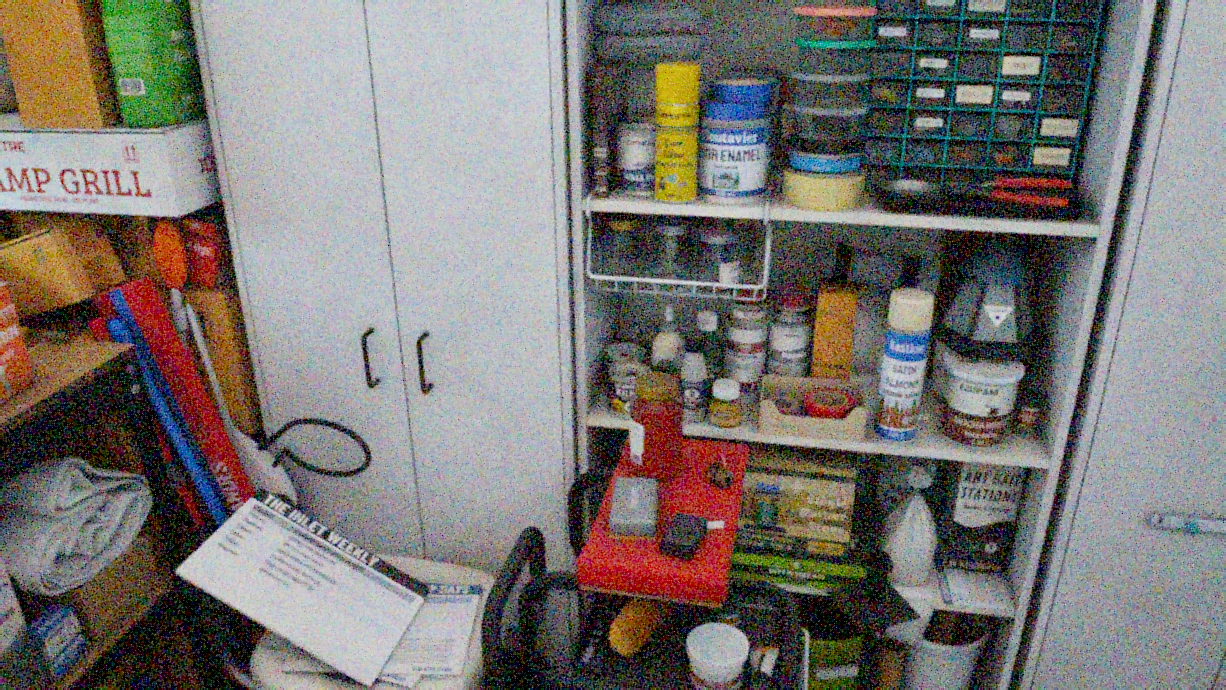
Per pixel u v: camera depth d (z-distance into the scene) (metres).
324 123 1.401
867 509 1.677
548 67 1.290
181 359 1.523
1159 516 1.352
